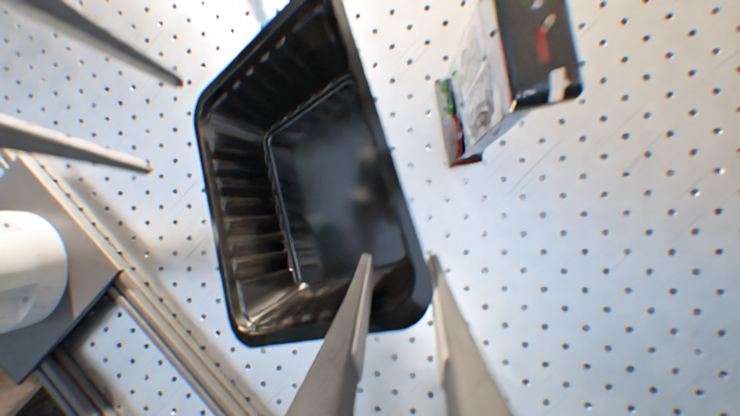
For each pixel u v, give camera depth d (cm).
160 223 28.8
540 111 24.0
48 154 9.8
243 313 17.1
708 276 22.2
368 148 17.4
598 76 23.4
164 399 28.5
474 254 24.6
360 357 9.1
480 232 24.5
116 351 29.3
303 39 15.5
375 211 17.1
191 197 28.3
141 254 29.0
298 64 16.9
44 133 9.8
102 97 29.9
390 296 12.1
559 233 23.7
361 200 17.6
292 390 26.7
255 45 15.9
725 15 22.3
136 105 29.3
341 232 18.4
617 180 23.1
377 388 25.6
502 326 24.7
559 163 23.7
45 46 30.9
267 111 20.0
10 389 121.3
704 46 22.4
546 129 23.9
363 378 25.8
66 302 27.1
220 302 28.2
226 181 19.0
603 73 23.4
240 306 17.2
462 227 24.7
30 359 27.5
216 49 28.3
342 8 12.6
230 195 19.0
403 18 25.7
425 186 25.2
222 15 28.1
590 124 23.5
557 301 23.6
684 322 22.4
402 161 25.5
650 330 22.7
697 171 22.4
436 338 9.7
